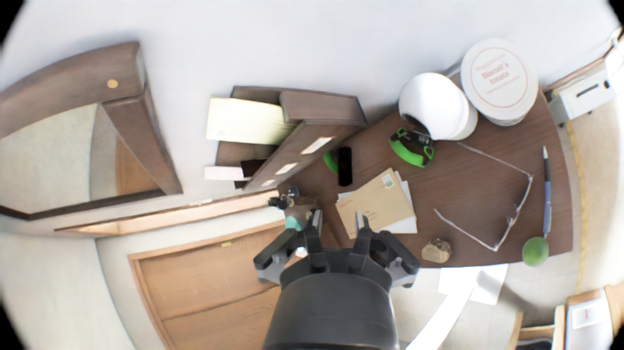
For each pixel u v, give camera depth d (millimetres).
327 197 597
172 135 242
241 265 1823
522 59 94
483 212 246
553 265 415
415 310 1216
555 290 360
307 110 240
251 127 275
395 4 128
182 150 300
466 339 807
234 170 454
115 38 69
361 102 336
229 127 264
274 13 121
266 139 321
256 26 129
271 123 273
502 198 216
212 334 1365
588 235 242
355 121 284
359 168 473
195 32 110
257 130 287
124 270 1105
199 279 1551
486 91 139
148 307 1108
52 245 376
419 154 338
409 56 218
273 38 149
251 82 203
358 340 60
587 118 235
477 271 786
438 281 1061
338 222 571
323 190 608
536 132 156
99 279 846
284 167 408
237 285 1730
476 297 805
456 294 690
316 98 254
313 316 74
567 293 276
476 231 257
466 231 273
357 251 146
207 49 133
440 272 1051
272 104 252
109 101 101
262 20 125
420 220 353
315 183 638
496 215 226
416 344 495
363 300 83
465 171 268
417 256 363
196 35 113
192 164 378
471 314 821
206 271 1616
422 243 352
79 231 533
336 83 256
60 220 293
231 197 940
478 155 245
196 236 1623
